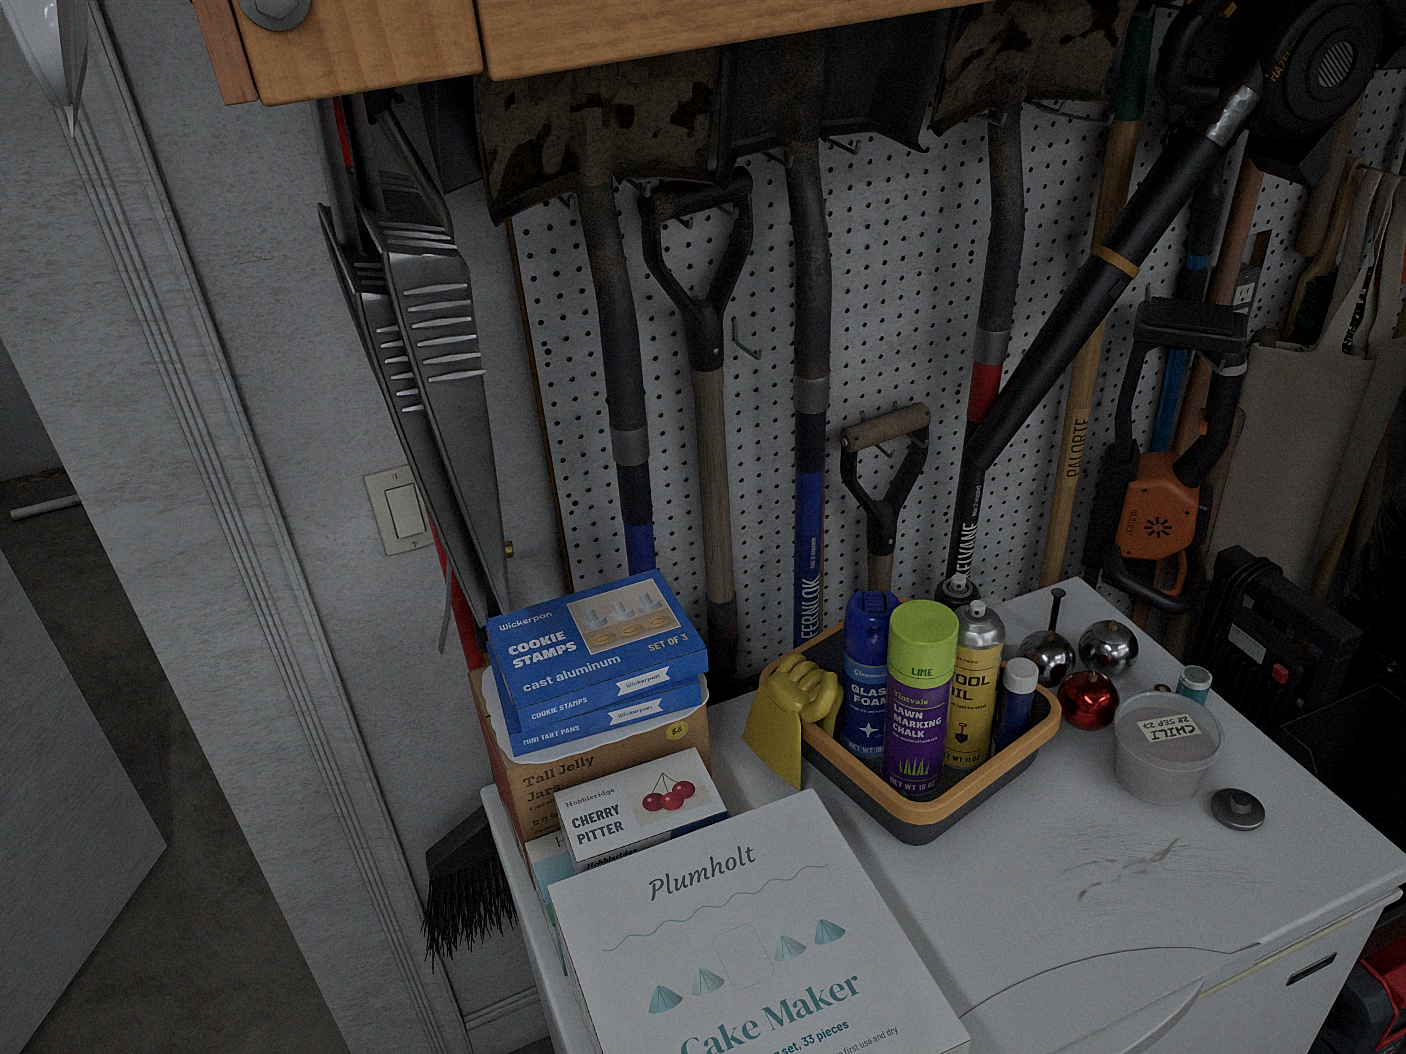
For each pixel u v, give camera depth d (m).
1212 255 1.525
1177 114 1.366
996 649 1.140
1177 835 1.158
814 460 1.309
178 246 0.991
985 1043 0.988
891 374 1.404
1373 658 1.528
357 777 1.420
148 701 2.670
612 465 1.304
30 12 0.398
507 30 0.416
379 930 1.607
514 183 1.006
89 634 2.894
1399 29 1.211
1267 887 1.101
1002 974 1.042
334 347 1.117
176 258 0.994
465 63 0.417
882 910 0.929
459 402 0.776
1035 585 1.767
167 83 0.935
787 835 0.998
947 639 1.084
